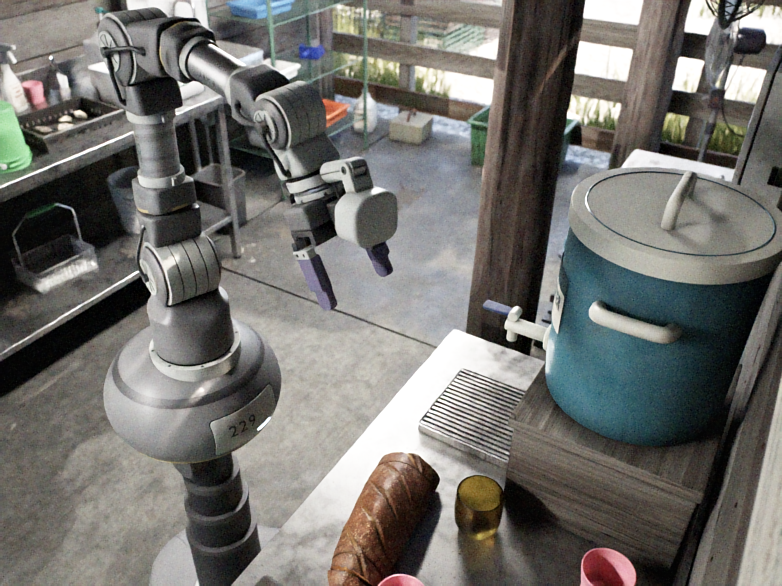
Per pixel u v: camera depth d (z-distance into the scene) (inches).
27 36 120.72
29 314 109.05
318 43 191.27
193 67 35.66
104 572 83.57
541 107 86.51
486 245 100.79
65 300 112.22
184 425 49.07
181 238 46.28
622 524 43.87
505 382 58.88
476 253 104.20
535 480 45.98
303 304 128.97
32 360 115.24
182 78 36.77
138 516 90.20
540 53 83.28
